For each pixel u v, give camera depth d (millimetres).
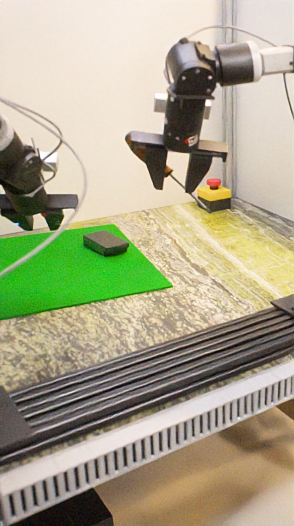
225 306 1135
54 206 1031
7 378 890
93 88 1475
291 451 1668
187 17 1573
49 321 1055
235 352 927
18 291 1152
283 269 1311
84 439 770
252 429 1751
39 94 1401
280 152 1603
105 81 1488
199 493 1510
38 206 1004
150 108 1584
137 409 819
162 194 1684
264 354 950
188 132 912
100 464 756
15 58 1346
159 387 832
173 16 1548
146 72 1548
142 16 1498
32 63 1371
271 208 1685
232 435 1722
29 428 730
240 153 1749
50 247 1368
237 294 1186
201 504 1476
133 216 1609
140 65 1532
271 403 929
